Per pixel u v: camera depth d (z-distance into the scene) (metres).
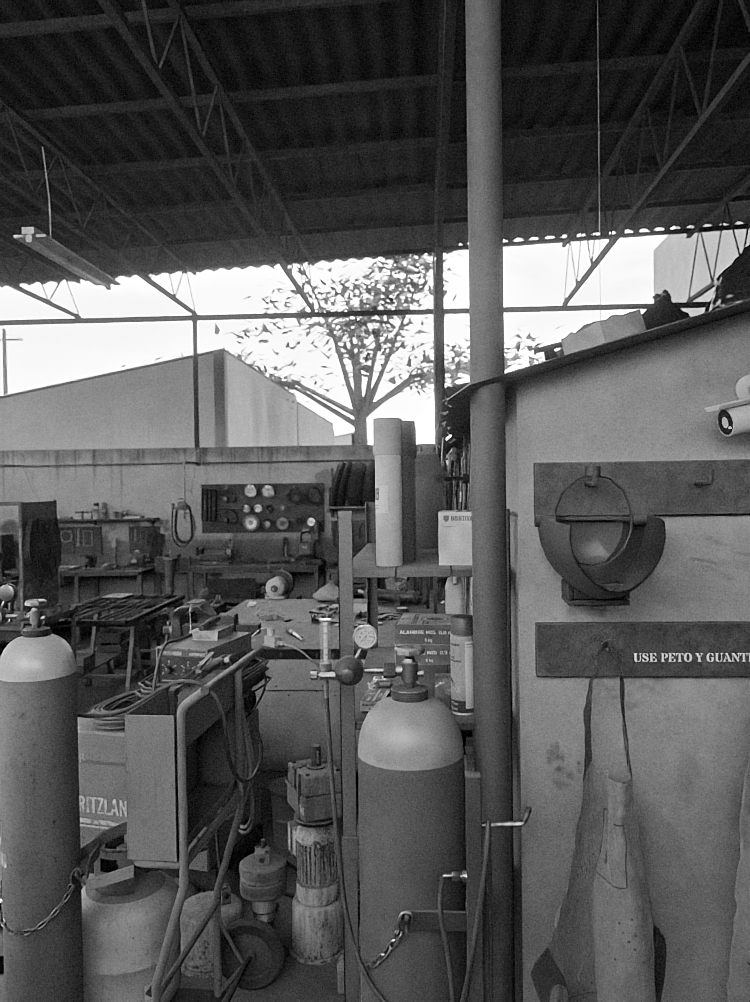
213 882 3.377
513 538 1.941
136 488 10.342
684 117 6.707
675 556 1.819
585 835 1.802
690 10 5.221
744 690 1.817
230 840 2.908
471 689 1.963
